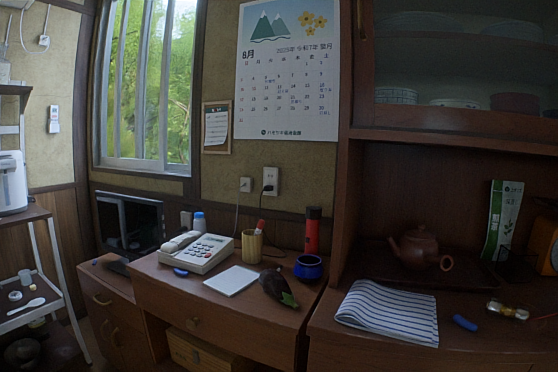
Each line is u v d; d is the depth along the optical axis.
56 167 1.277
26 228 1.104
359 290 0.489
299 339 0.553
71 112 1.328
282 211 0.953
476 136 0.390
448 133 0.410
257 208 0.990
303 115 0.871
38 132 1.143
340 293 0.513
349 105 0.474
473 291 0.466
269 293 0.654
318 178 0.888
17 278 0.981
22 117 1.003
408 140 0.440
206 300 0.608
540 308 0.362
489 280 0.498
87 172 1.483
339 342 0.395
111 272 1.008
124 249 1.059
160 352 0.847
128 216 1.014
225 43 0.962
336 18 0.779
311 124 0.865
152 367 0.813
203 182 1.086
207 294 0.630
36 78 1.072
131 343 0.896
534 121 0.356
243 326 0.584
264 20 0.879
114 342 0.973
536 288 0.435
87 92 1.406
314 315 0.440
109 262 1.096
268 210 0.971
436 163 0.716
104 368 1.060
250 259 0.817
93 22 1.324
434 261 0.511
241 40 0.926
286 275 0.755
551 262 0.459
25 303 0.828
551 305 0.359
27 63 0.999
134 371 0.950
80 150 1.419
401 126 0.464
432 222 0.740
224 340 0.619
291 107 0.884
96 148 1.451
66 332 1.122
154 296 0.711
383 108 0.473
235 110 0.972
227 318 0.600
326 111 0.839
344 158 0.492
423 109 0.443
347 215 0.557
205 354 0.761
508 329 0.332
